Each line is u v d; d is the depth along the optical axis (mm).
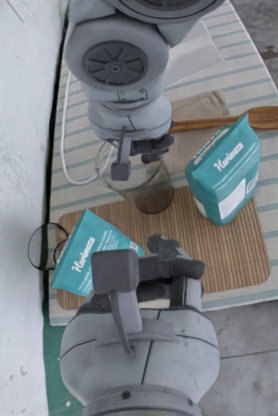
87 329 149
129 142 295
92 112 294
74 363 139
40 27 812
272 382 1054
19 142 629
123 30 149
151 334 136
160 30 155
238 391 1083
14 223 561
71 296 551
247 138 375
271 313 1165
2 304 474
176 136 613
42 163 710
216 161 370
